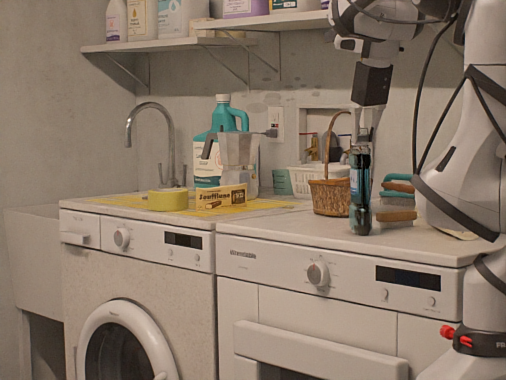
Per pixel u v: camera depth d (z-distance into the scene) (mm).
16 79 3379
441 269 1784
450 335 1445
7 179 3381
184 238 2351
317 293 2030
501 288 1381
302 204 2590
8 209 3349
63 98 3512
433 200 1405
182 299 2385
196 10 3205
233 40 3118
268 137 3192
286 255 2090
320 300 2030
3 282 3395
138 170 3753
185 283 2370
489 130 1362
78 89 3553
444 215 1409
